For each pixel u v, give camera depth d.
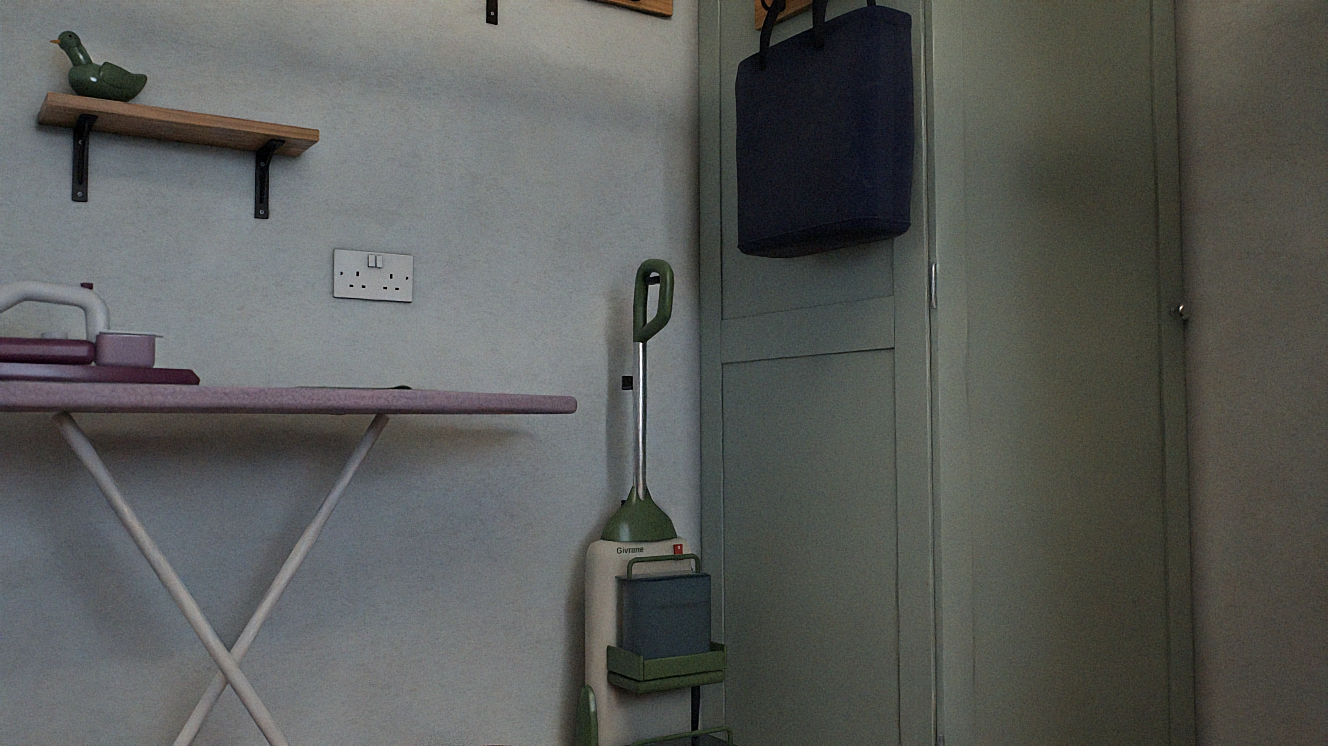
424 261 2.154
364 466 2.072
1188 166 2.306
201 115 1.825
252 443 1.968
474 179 2.217
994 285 2.013
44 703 1.780
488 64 2.246
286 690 1.978
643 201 2.425
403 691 2.090
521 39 2.288
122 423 1.859
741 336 2.360
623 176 2.402
